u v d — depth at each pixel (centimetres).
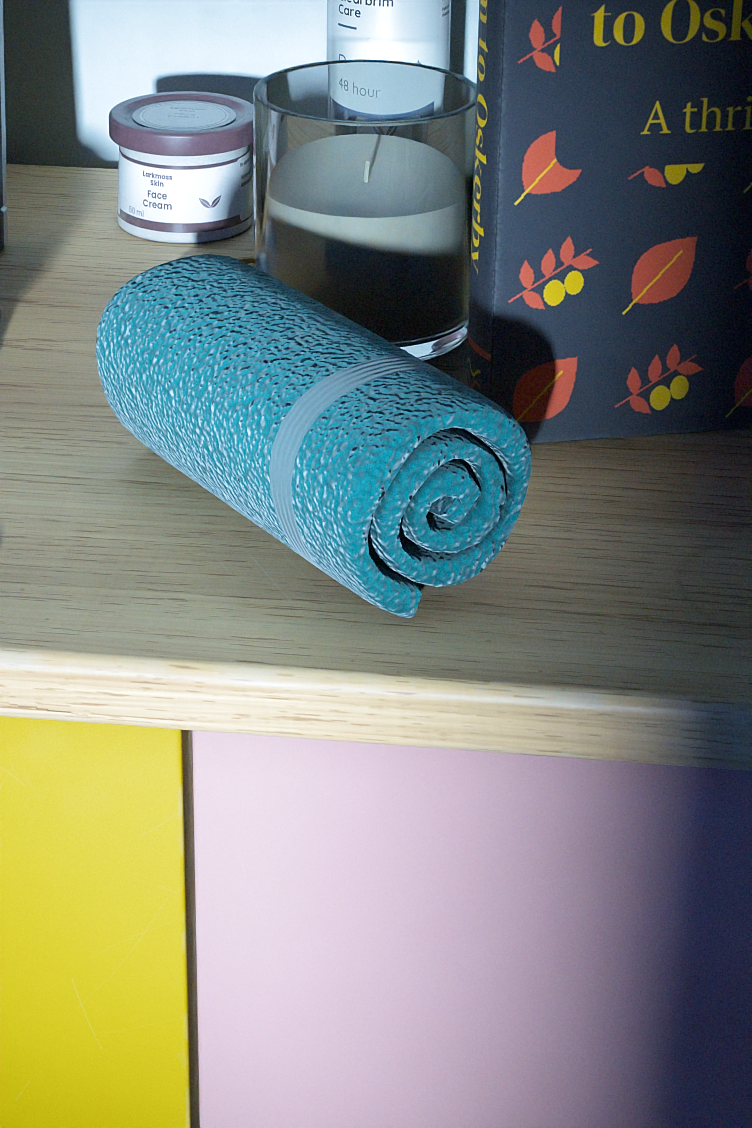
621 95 81.0
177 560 78.0
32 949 78.5
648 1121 78.6
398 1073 78.9
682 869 74.5
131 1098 80.6
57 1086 80.7
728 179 83.0
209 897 76.8
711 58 81.1
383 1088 79.2
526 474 74.8
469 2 108.6
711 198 83.2
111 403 83.3
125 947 78.0
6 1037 80.1
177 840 76.1
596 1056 77.8
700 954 75.7
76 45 111.4
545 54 79.9
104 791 75.6
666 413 86.4
